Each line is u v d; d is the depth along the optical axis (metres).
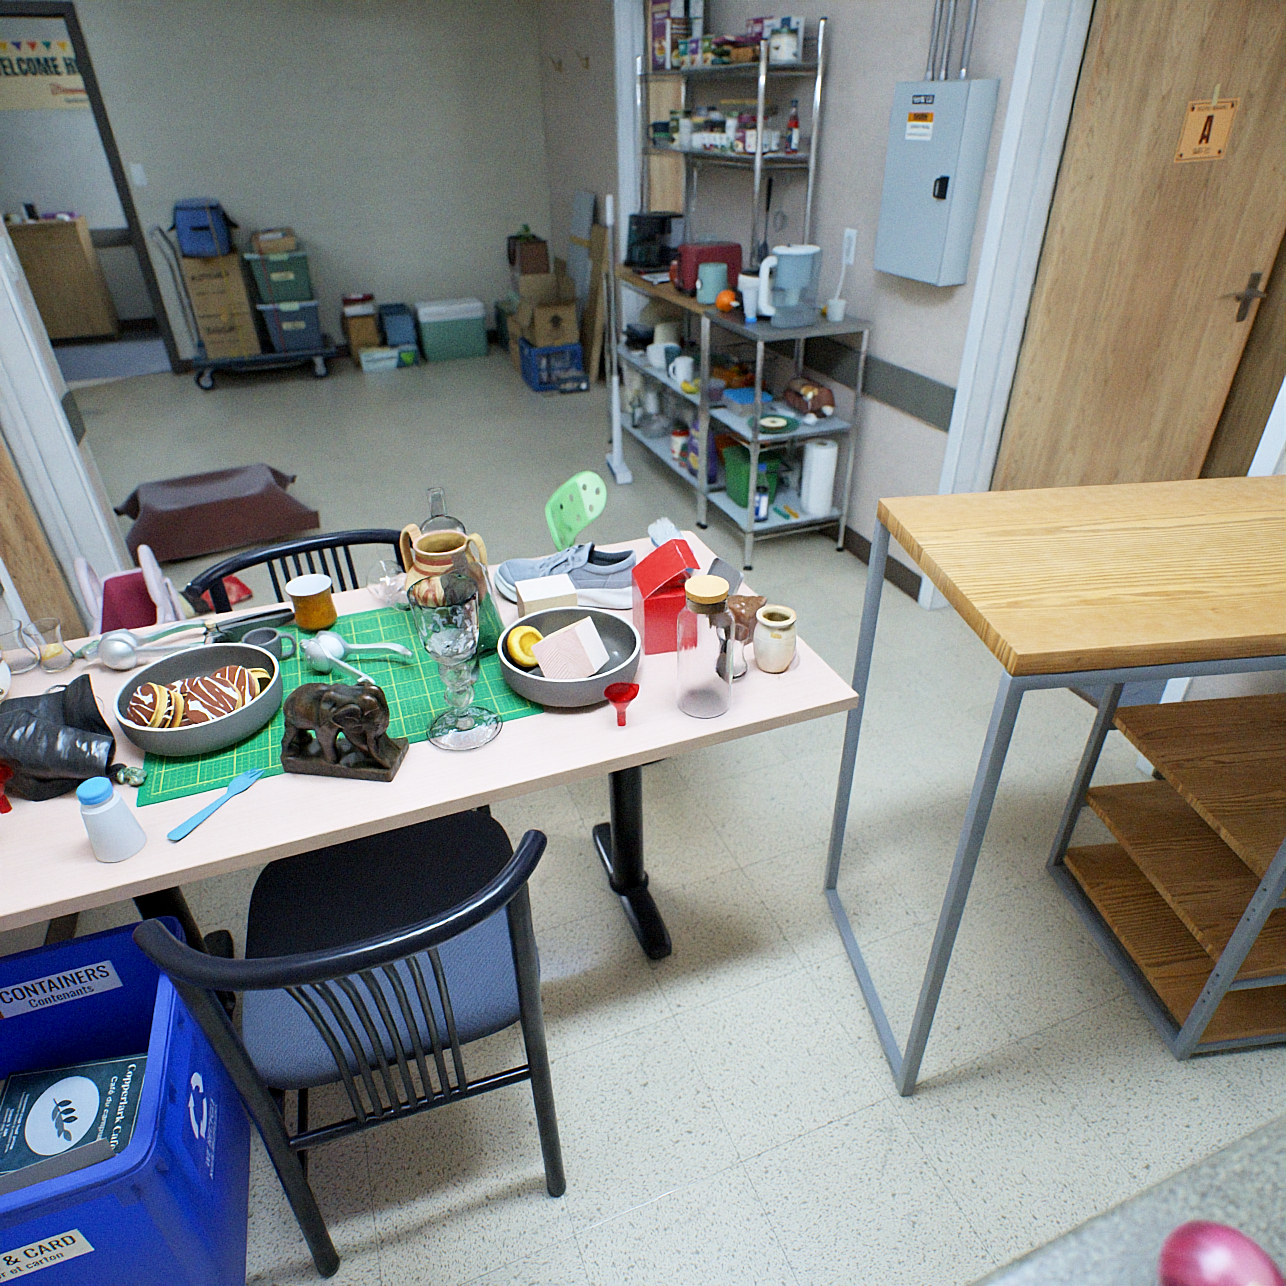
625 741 1.323
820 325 2.988
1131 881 1.927
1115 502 1.442
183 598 3.164
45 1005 1.287
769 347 3.736
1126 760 2.376
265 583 3.326
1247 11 2.286
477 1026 1.245
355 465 4.412
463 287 6.378
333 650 1.478
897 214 2.659
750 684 1.449
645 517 3.812
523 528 3.729
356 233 5.947
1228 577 1.213
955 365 2.706
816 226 3.248
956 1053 1.652
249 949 1.330
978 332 2.566
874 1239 1.384
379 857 1.464
